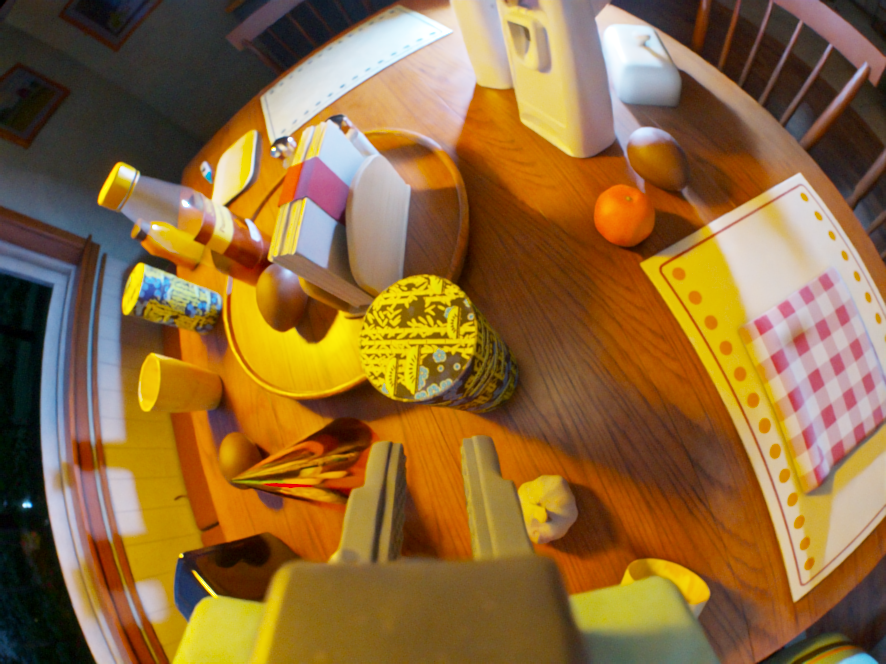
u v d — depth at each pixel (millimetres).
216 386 454
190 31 1009
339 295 312
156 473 857
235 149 567
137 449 824
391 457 112
